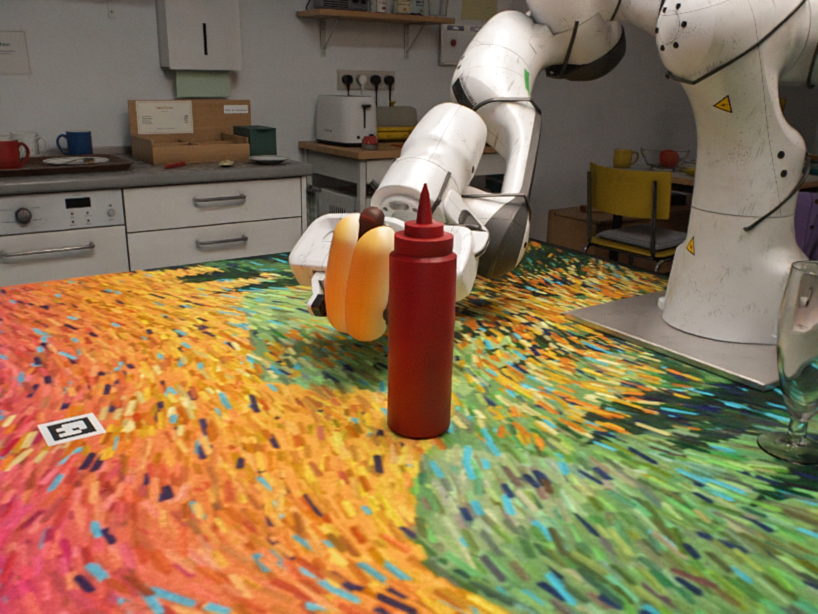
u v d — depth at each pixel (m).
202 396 0.698
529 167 0.945
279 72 3.052
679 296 0.887
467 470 0.577
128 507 0.519
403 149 0.852
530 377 0.757
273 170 2.505
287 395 0.703
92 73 2.665
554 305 0.996
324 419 0.657
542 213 4.096
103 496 0.532
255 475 0.564
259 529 0.498
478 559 0.471
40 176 2.179
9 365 0.760
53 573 0.450
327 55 3.150
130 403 0.680
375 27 3.241
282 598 0.433
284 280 1.088
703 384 0.749
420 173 0.790
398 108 3.411
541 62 1.056
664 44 0.780
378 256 0.663
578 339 0.869
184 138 2.760
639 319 0.915
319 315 0.747
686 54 0.761
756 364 0.778
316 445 0.611
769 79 0.763
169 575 0.451
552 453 0.606
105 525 0.498
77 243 2.236
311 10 2.920
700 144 0.842
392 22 3.243
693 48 0.753
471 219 0.807
